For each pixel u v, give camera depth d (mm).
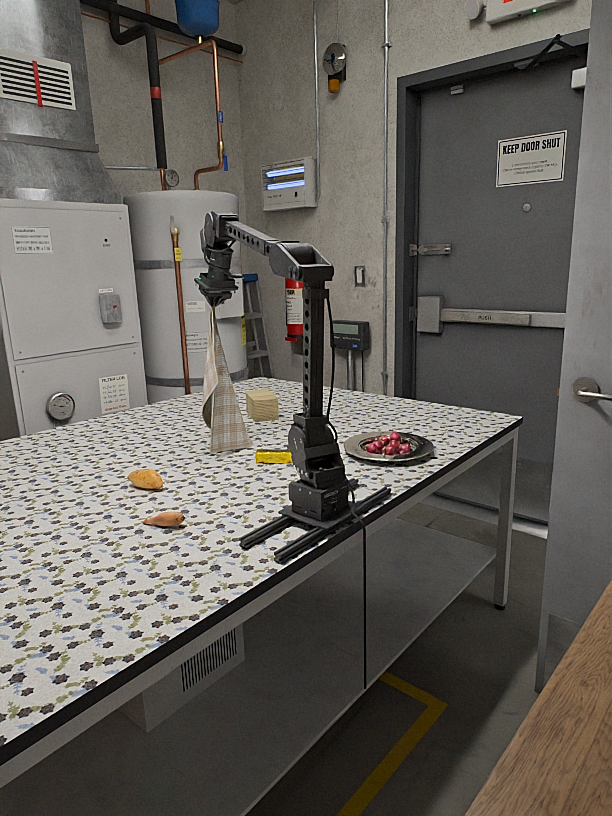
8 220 1996
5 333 2047
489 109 2609
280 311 3574
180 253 2582
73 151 2208
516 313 2678
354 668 1580
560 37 2052
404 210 2864
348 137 2996
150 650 870
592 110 1349
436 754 1576
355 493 1418
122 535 1237
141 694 1358
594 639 661
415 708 1737
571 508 1580
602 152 1354
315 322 1172
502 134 2594
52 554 1165
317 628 1753
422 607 1842
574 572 1612
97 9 2720
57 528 1279
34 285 2094
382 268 3028
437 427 1931
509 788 481
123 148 2918
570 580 1625
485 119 2629
